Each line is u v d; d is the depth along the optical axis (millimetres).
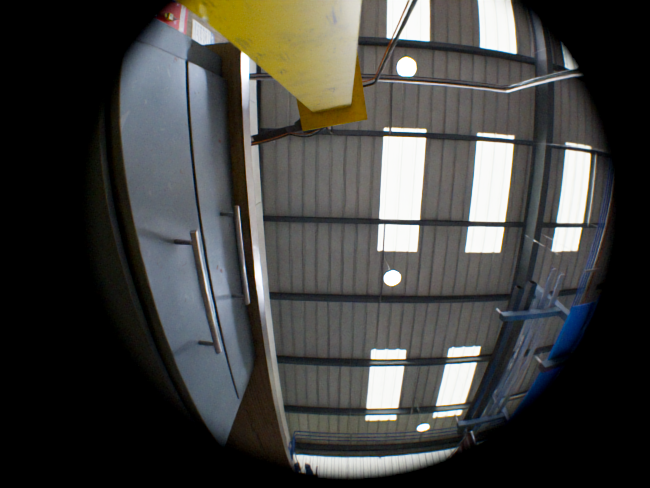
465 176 5692
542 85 4909
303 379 6657
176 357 355
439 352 6493
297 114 5413
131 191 278
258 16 135
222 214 520
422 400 6846
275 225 5864
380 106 5382
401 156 5602
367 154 5565
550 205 5765
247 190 592
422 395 6836
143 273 302
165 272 345
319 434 7160
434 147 5535
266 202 5759
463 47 4950
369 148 5541
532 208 5422
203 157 447
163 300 337
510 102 5338
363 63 5226
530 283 1235
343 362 6415
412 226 5858
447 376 6691
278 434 873
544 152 5014
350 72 301
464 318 6304
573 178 5684
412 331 6394
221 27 137
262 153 5606
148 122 299
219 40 1658
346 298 6066
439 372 6624
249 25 143
